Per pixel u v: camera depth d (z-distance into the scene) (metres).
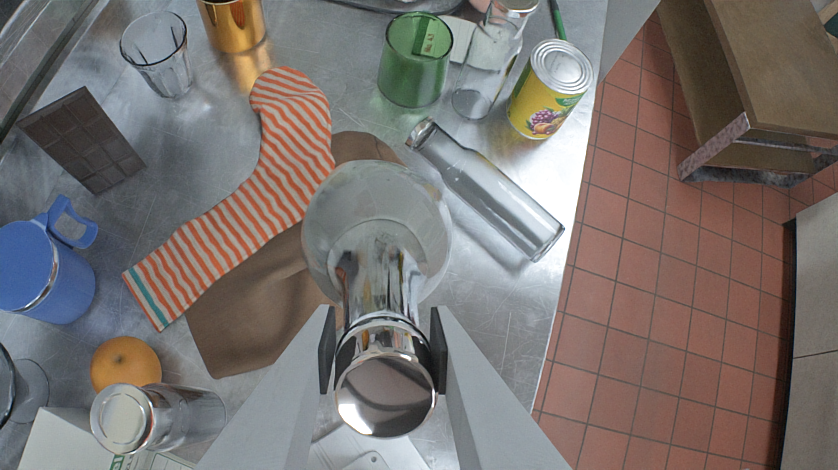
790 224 1.690
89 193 0.520
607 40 1.116
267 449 0.088
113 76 0.561
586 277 1.535
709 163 1.561
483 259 0.554
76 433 0.362
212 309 0.485
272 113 0.540
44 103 0.455
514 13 0.436
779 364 1.518
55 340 0.461
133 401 0.286
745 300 1.584
